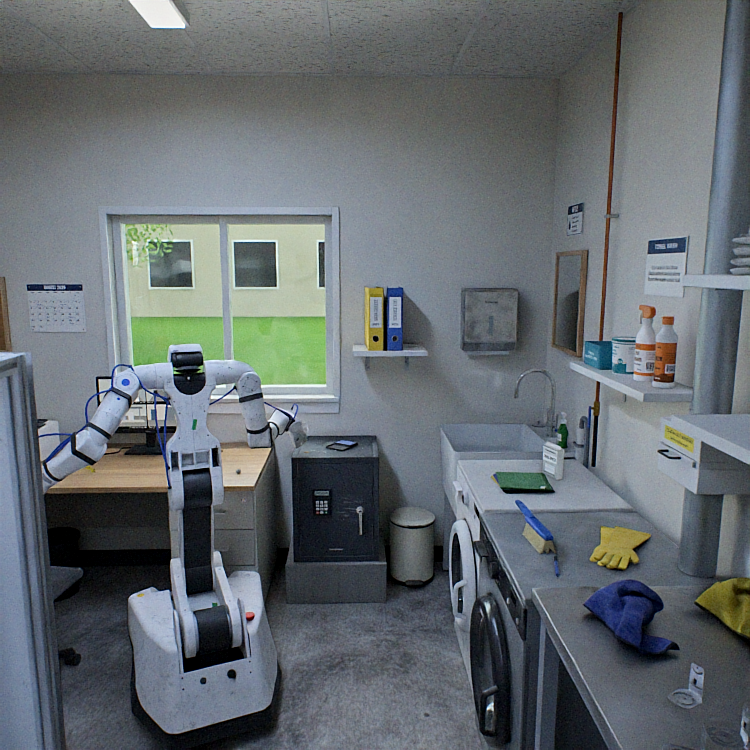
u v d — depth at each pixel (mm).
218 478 2457
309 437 3523
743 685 1244
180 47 2852
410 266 3439
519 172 3374
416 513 3450
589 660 1323
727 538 1824
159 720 2224
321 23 2572
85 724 2394
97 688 2599
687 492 1783
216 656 2308
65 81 3234
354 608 3213
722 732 1114
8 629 1188
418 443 3605
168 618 2428
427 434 3598
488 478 2623
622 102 2527
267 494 3290
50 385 3489
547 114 3329
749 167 1597
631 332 2453
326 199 3368
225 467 3118
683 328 2064
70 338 3450
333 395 3575
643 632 1405
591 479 2612
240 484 2872
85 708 2481
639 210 2380
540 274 3467
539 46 2837
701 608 1516
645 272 2332
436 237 3418
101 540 3646
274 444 3582
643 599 1422
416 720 2416
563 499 2385
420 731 2359
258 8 2425
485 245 3432
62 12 2464
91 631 3007
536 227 3424
